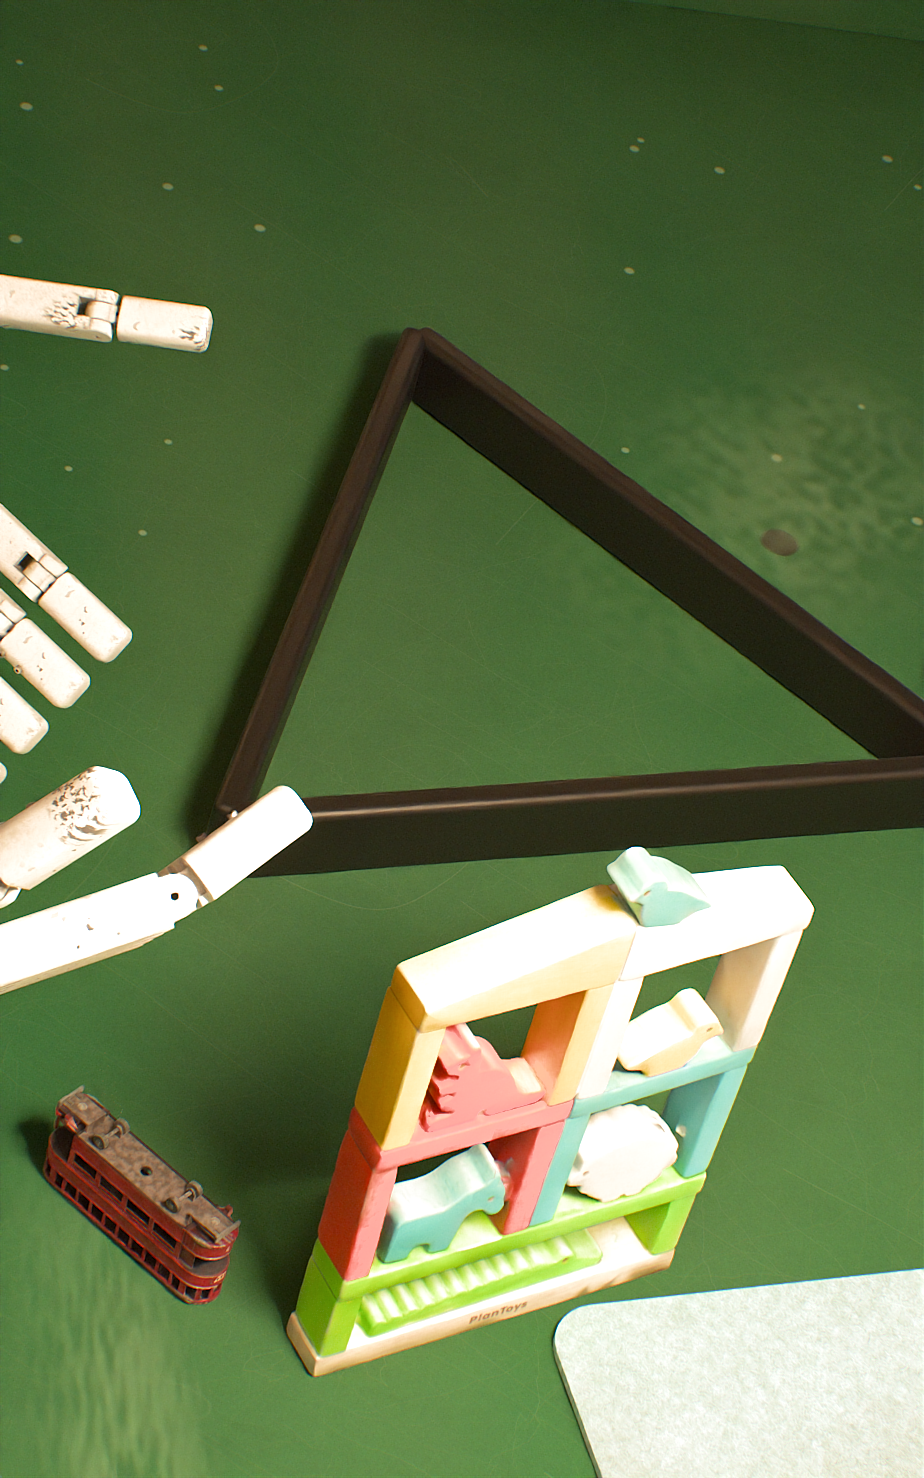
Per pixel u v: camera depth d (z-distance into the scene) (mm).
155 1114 1293
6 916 1343
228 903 1372
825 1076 1376
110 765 1409
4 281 1214
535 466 1568
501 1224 1219
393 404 1547
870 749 1505
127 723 1428
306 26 1794
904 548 1608
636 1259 1280
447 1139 1161
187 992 1336
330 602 1479
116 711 1431
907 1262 1320
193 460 1547
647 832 1431
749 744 1497
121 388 1570
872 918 1441
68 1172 1249
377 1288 1205
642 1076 1195
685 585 1537
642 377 1654
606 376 1649
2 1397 1196
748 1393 1258
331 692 1465
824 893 1445
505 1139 1204
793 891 1174
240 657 1468
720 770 1432
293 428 1576
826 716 1515
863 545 1604
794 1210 1326
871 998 1410
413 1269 1207
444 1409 1231
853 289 1738
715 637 1539
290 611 1493
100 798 730
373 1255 1190
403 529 1545
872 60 1884
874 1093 1375
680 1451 1234
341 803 1373
